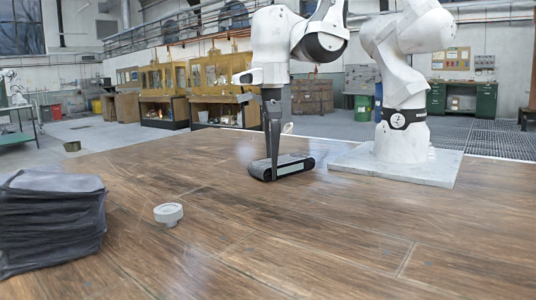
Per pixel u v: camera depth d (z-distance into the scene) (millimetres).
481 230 426
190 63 6120
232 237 469
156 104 7927
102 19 13743
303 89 8111
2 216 369
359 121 6773
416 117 718
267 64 640
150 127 7458
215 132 1392
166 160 944
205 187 694
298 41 609
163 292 342
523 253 354
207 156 971
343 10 586
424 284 326
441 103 7019
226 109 6225
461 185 611
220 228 499
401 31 682
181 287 351
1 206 344
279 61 644
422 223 469
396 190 615
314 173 756
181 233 485
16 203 365
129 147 1161
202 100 5917
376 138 816
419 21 644
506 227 424
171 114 7021
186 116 6998
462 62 6912
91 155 1056
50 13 11846
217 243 452
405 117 722
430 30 632
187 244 451
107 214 561
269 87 664
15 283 344
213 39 5921
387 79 741
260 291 341
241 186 691
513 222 436
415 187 623
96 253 424
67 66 12788
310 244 437
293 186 676
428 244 408
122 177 789
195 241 460
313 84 8055
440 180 608
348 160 796
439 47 650
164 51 7467
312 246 432
